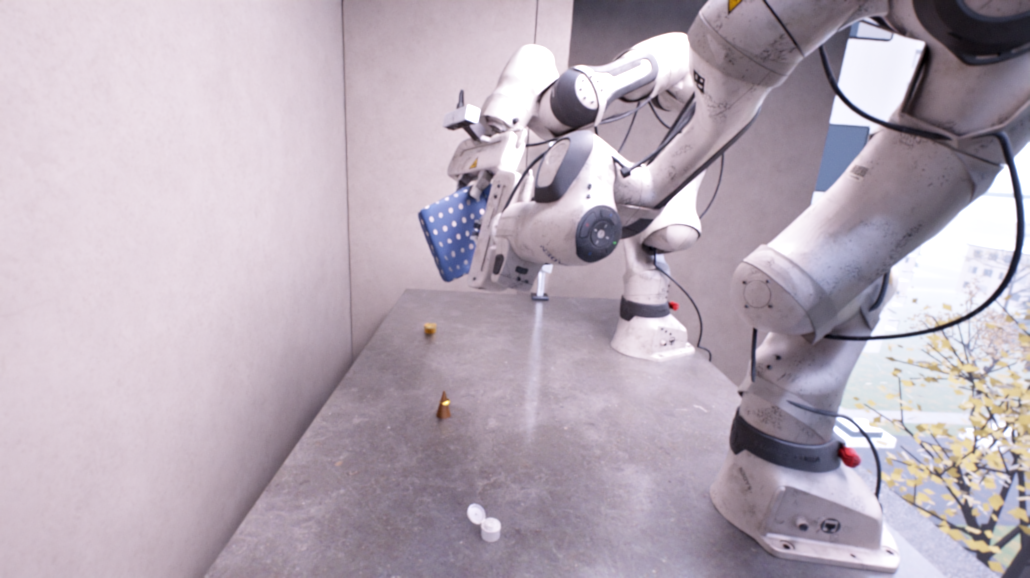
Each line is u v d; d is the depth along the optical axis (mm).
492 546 575
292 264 1223
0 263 480
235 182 925
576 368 1104
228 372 932
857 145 9154
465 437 799
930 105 438
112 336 632
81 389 586
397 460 727
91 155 585
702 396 1002
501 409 898
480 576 532
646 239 1134
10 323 494
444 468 715
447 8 1536
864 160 493
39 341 527
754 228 2428
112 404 638
